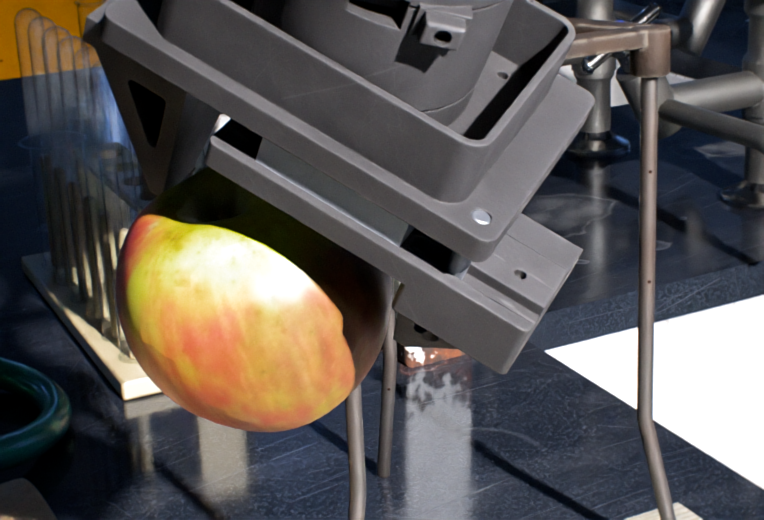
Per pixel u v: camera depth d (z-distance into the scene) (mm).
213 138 355
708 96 918
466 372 741
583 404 702
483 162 333
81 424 703
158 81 386
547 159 359
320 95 336
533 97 353
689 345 861
